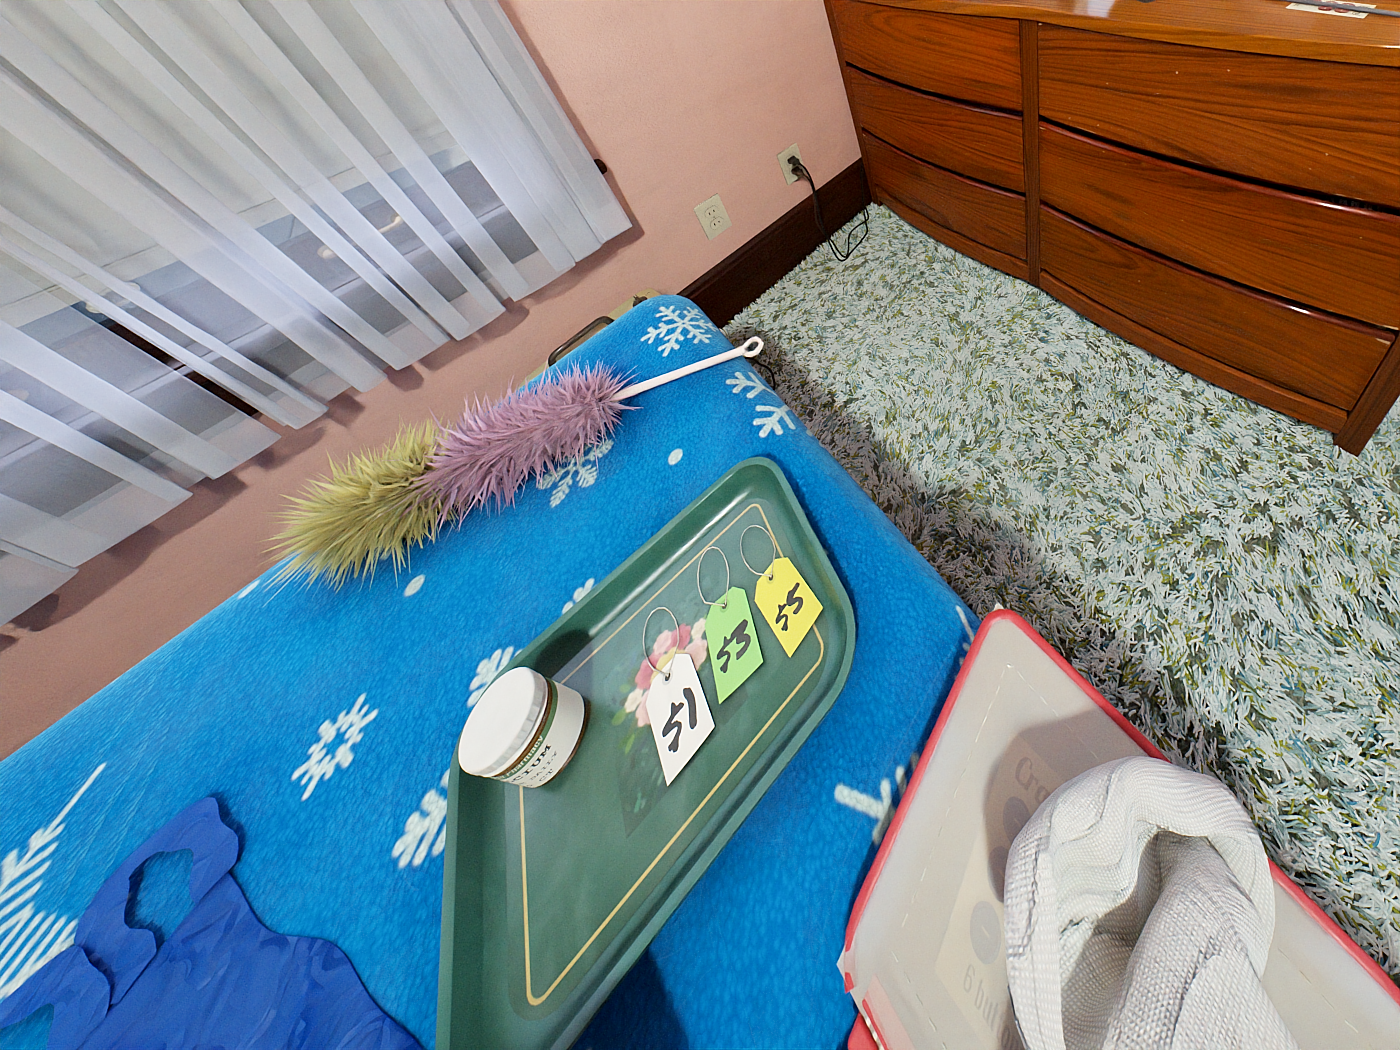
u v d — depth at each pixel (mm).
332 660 350
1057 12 804
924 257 1425
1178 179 792
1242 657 686
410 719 318
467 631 353
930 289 1321
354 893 263
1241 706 645
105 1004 244
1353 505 807
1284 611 714
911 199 1417
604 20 936
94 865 286
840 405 1089
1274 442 900
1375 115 587
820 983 223
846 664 294
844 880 245
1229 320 862
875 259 1456
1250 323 839
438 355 862
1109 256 982
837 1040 212
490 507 425
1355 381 783
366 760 305
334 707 328
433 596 375
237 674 353
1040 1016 166
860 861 249
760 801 258
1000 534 843
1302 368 824
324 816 288
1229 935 178
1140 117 786
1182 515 830
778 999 221
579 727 294
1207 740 631
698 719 295
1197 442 918
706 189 1191
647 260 1118
